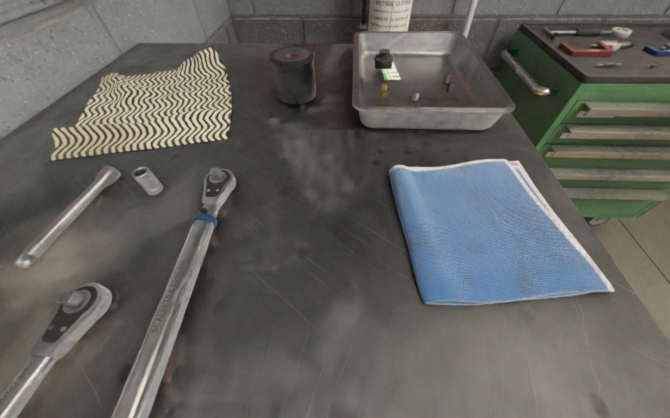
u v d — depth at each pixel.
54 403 0.176
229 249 0.250
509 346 0.194
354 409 0.172
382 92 0.414
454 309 0.212
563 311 0.210
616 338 0.197
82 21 0.483
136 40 0.603
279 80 0.388
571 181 1.013
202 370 0.187
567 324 0.203
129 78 0.480
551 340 0.196
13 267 0.240
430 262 0.228
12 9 0.383
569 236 0.245
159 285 0.228
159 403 0.175
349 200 0.287
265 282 0.228
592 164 0.943
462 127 0.360
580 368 0.185
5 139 0.368
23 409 0.174
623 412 0.169
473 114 0.339
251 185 0.304
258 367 0.187
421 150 0.341
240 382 0.182
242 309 0.214
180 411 0.172
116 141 0.358
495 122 0.380
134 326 0.206
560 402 0.173
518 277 0.222
